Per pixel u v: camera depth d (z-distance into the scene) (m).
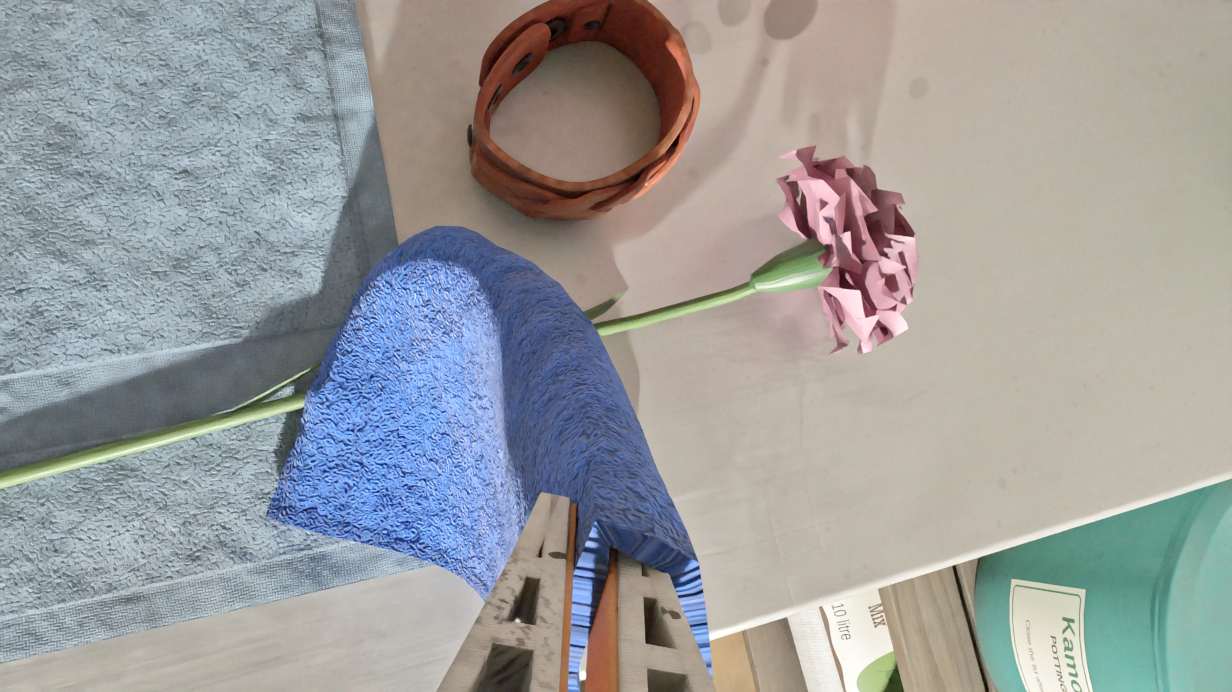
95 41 0.256
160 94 0.257
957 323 0.309
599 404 0.142
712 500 0.279
